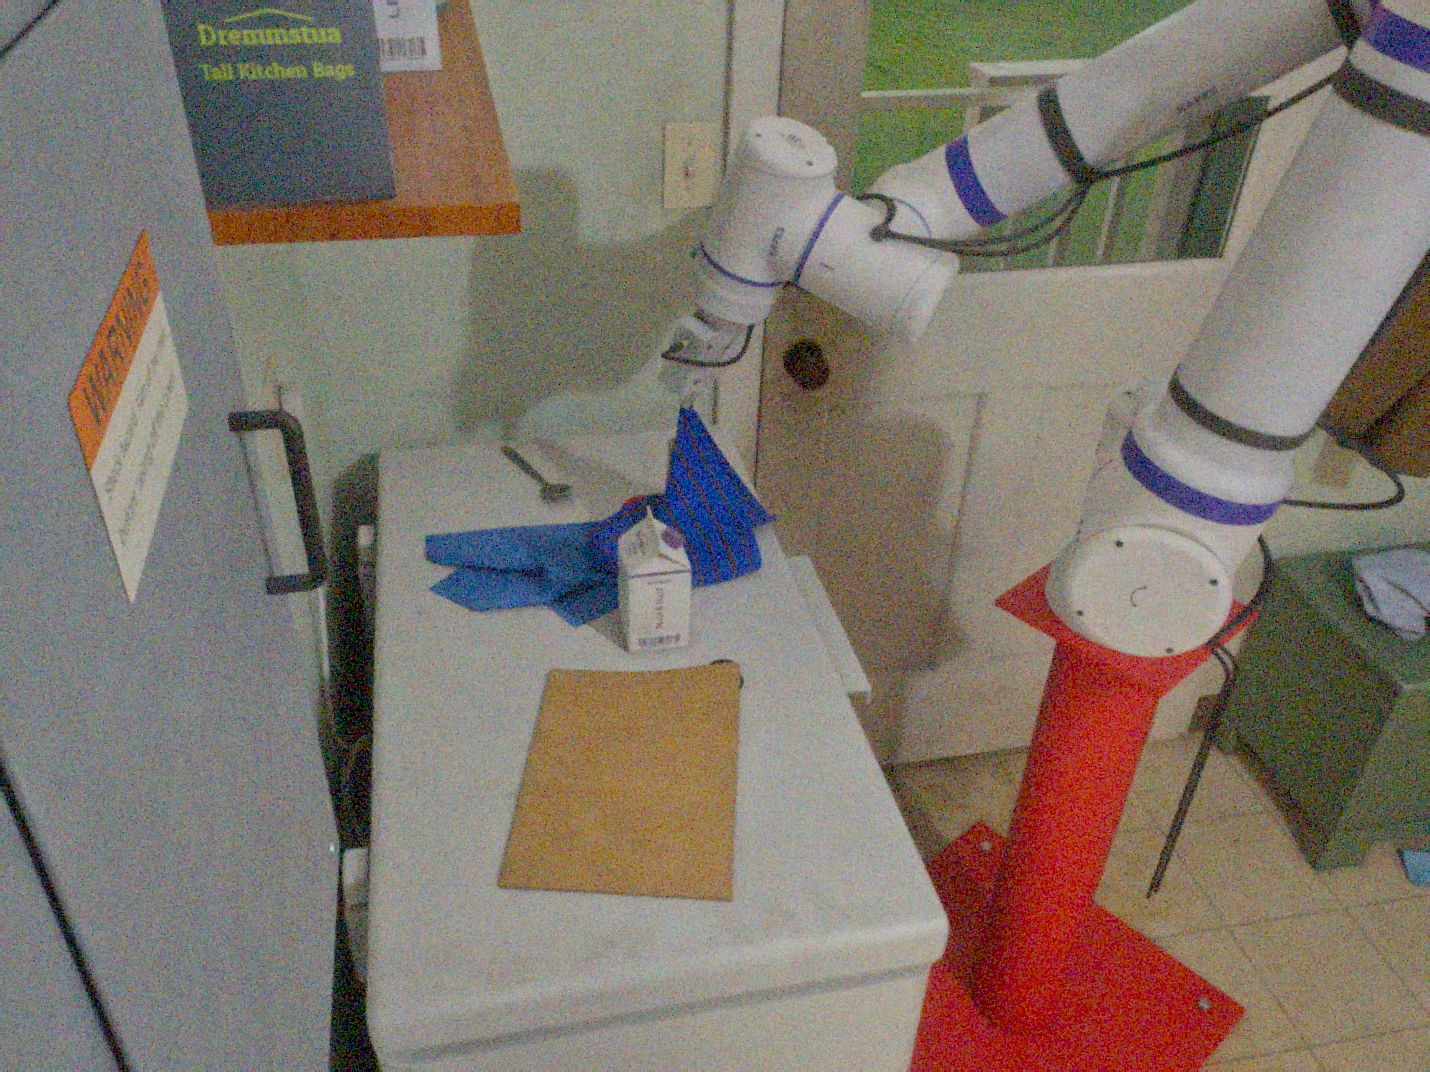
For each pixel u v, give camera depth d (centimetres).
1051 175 121.4
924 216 125.3
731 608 144.0
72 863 25.7
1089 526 123.9
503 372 174.2
